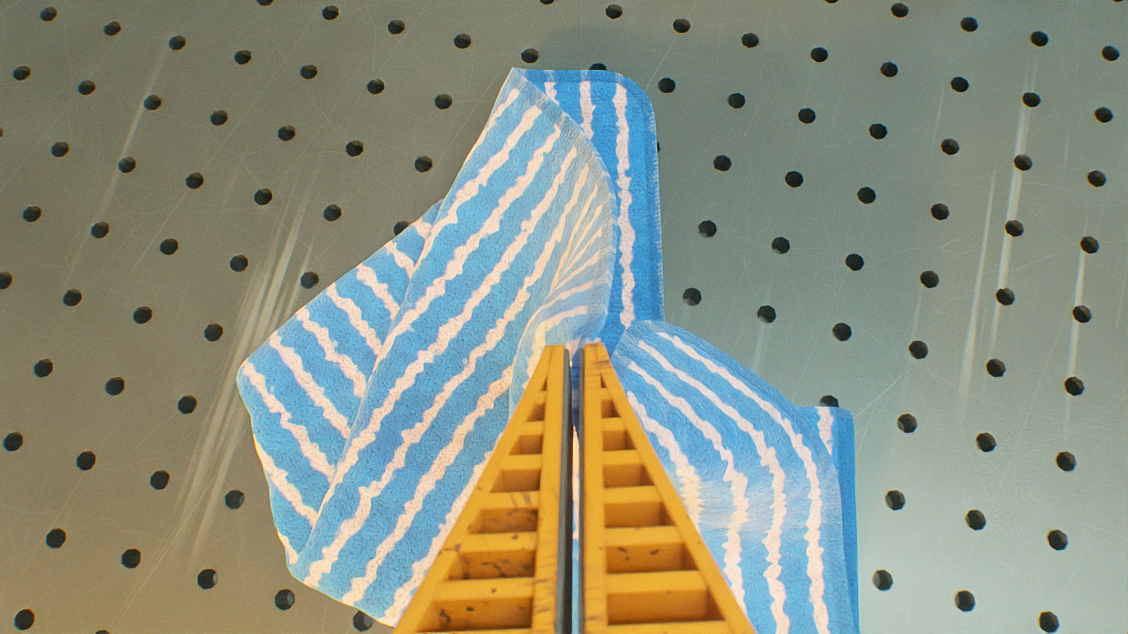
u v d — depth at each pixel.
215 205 0.315
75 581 0.282
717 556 0.273
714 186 0.315
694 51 0.329
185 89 0.327
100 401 0.297
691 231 0.311
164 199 0.316
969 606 0.281
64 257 0.311
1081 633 0.275
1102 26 0.330
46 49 0.332
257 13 0.335
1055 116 0.320
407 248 0.303
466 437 0.283
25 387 0.299
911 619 0.277
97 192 0.317
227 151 0.320
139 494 0.289
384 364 0.284
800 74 0.326
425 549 0.270
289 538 0.277
